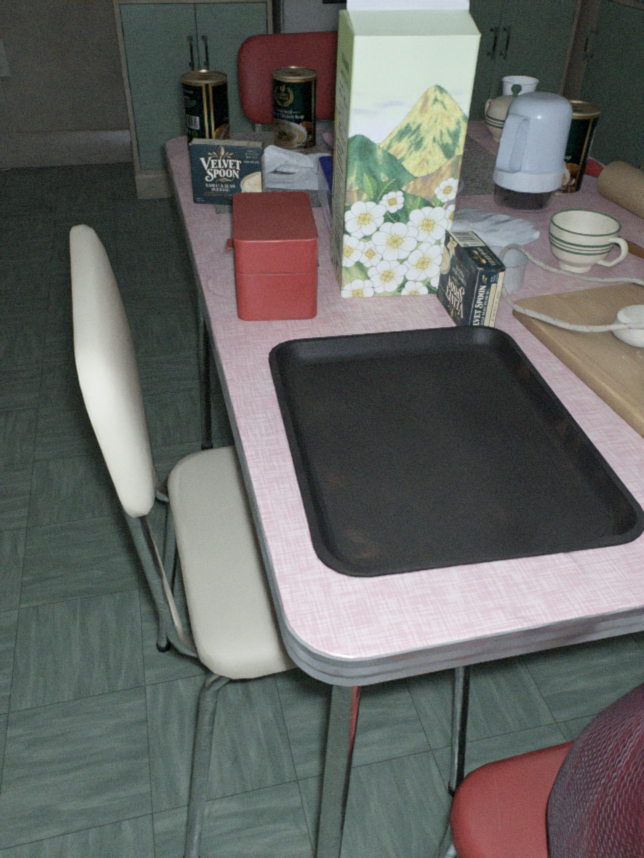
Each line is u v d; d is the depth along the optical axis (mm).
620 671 1394
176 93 3006
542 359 832
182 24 2870
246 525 1016
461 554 567
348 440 707
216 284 961
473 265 817
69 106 3408
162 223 3016
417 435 715
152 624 1457
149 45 2885
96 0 3195
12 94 3329
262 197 931
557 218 1012
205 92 1290
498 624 544
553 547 575
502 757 1257
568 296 913
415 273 927
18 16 3167
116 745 1262
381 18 773
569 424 703
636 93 2944
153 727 1288
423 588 569
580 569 587
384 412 744
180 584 1537
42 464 1828
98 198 3213
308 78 1319
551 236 989
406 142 821
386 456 690
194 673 1372
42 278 2612
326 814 722
